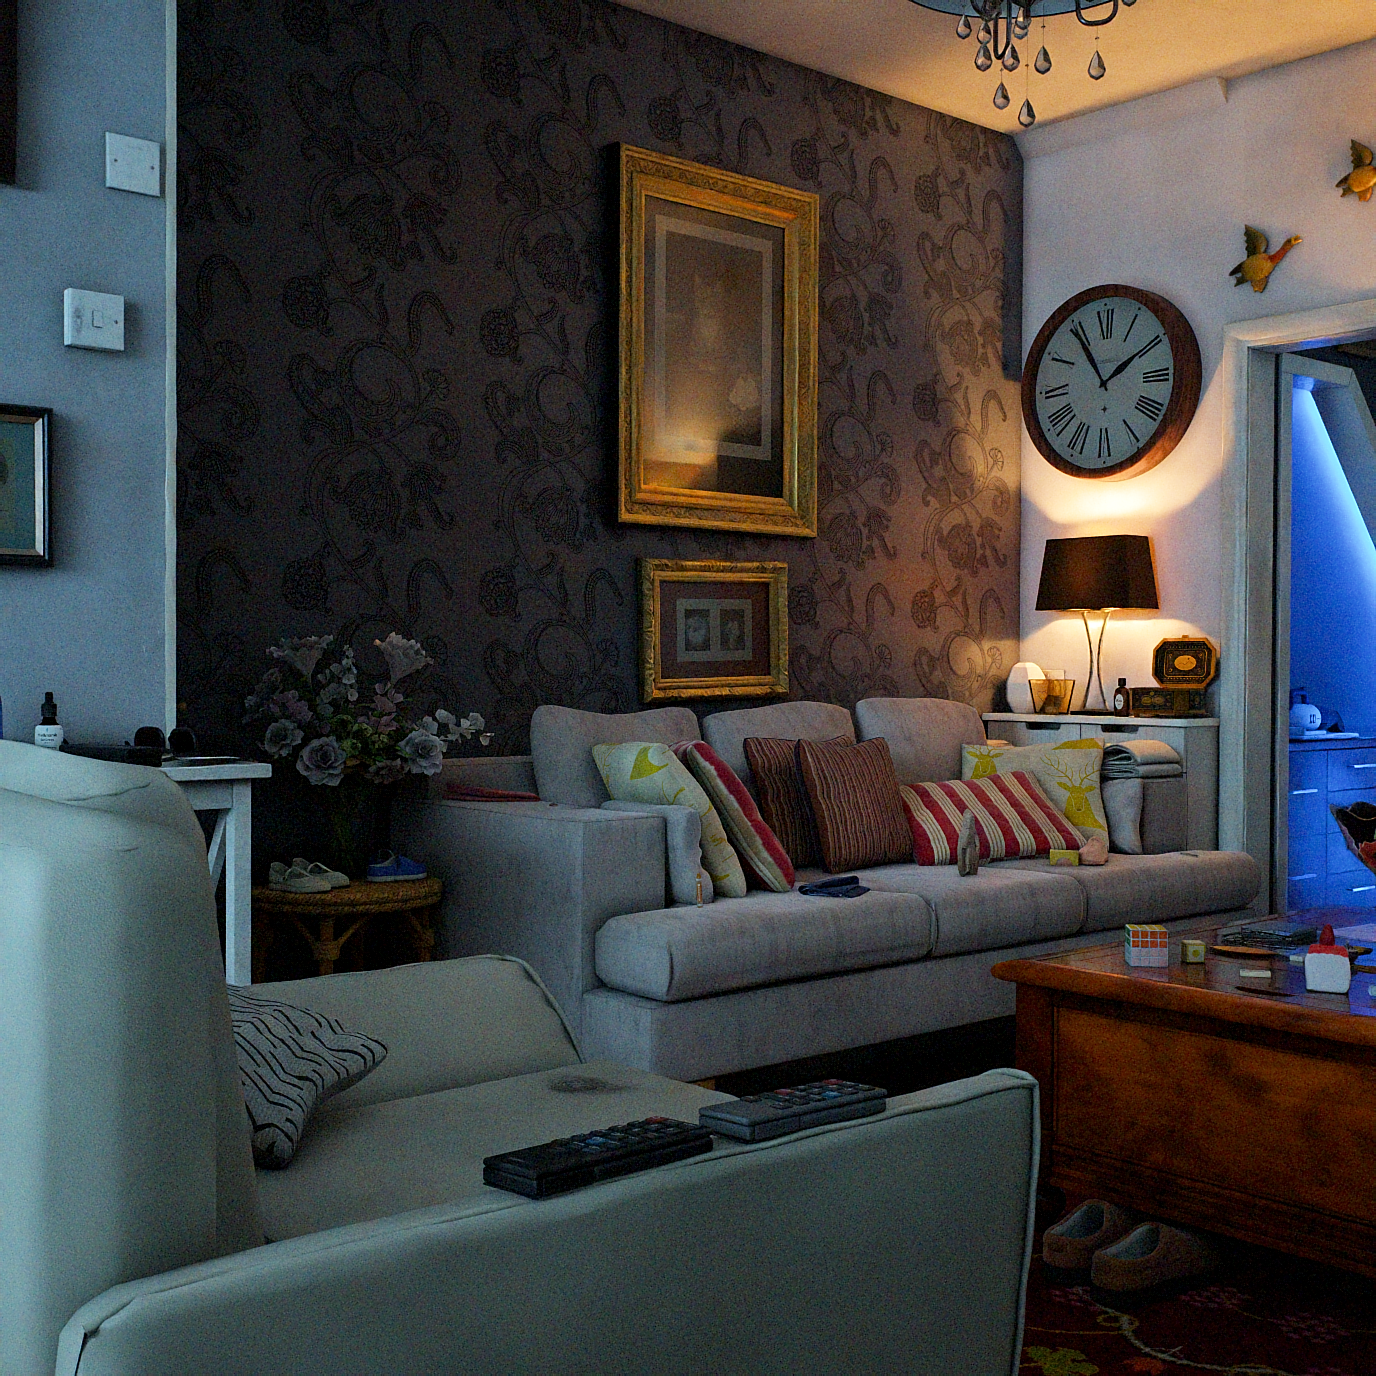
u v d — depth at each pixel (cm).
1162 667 507.8
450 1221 115.5
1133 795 460.1
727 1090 386.4
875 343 505.3
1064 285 538.2
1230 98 493.3
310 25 381.6
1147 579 507.5
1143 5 438.5
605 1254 123.4
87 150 264.2
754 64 471.3
